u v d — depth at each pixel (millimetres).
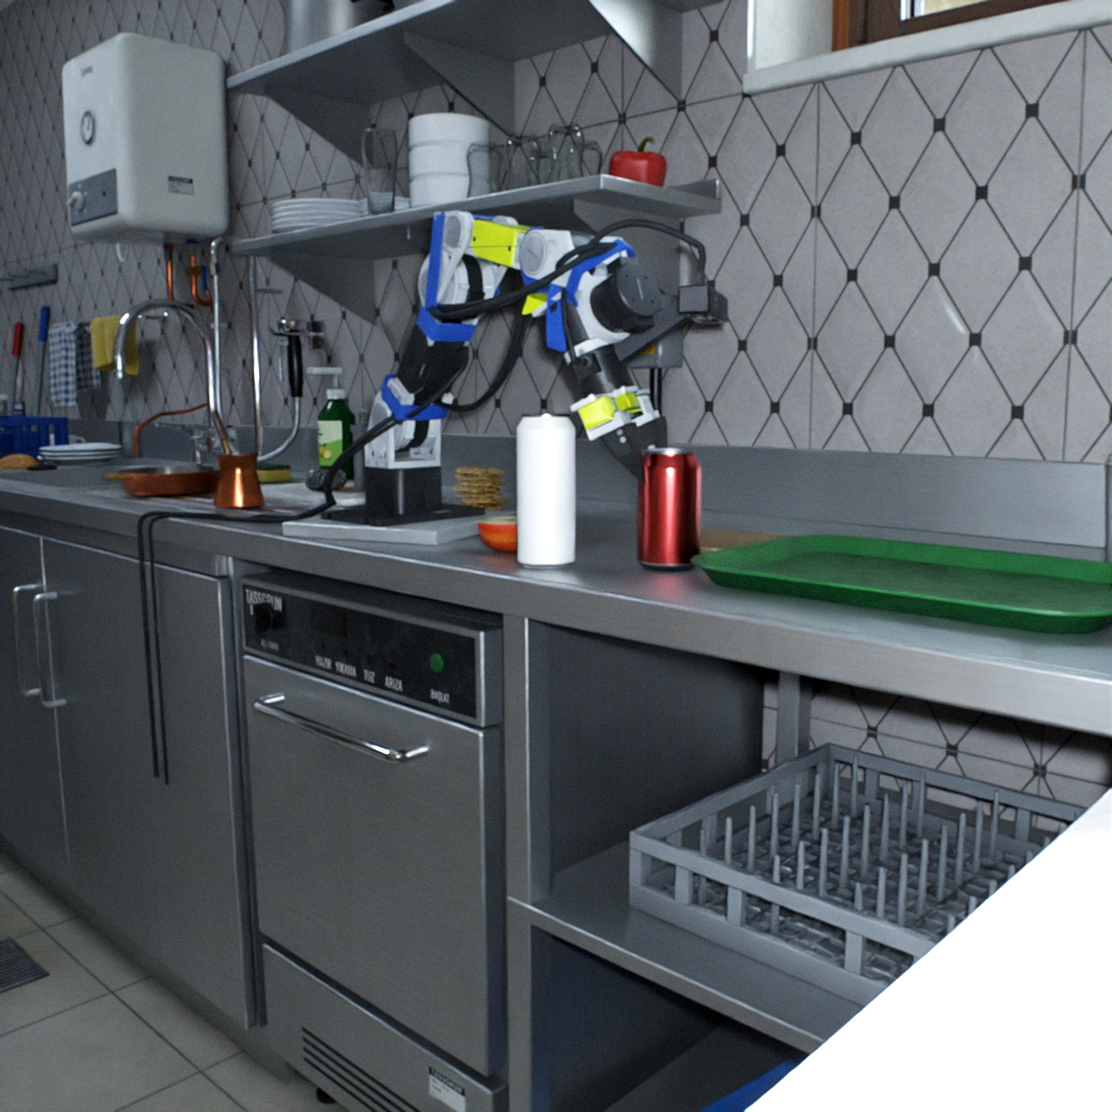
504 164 1863
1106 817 463
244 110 2407
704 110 1569
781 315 1522
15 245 3420
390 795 1285
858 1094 281
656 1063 1470
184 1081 1668
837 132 1429
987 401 1334
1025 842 1221
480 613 1229
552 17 1588
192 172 2382
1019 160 1270
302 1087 1659
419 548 1254
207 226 2430
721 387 1607
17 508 1975
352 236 1796
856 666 812
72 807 1981
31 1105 1600
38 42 3141
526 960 1152
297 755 1422
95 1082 1660
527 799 1121
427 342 1280
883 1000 326
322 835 1403
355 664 1306
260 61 2342
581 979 1327
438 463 1402
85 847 1961
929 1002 324
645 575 1072
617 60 1667
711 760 1485
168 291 2606
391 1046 1360
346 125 2059
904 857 1044
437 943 1256
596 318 1057
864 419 1453
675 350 1626
